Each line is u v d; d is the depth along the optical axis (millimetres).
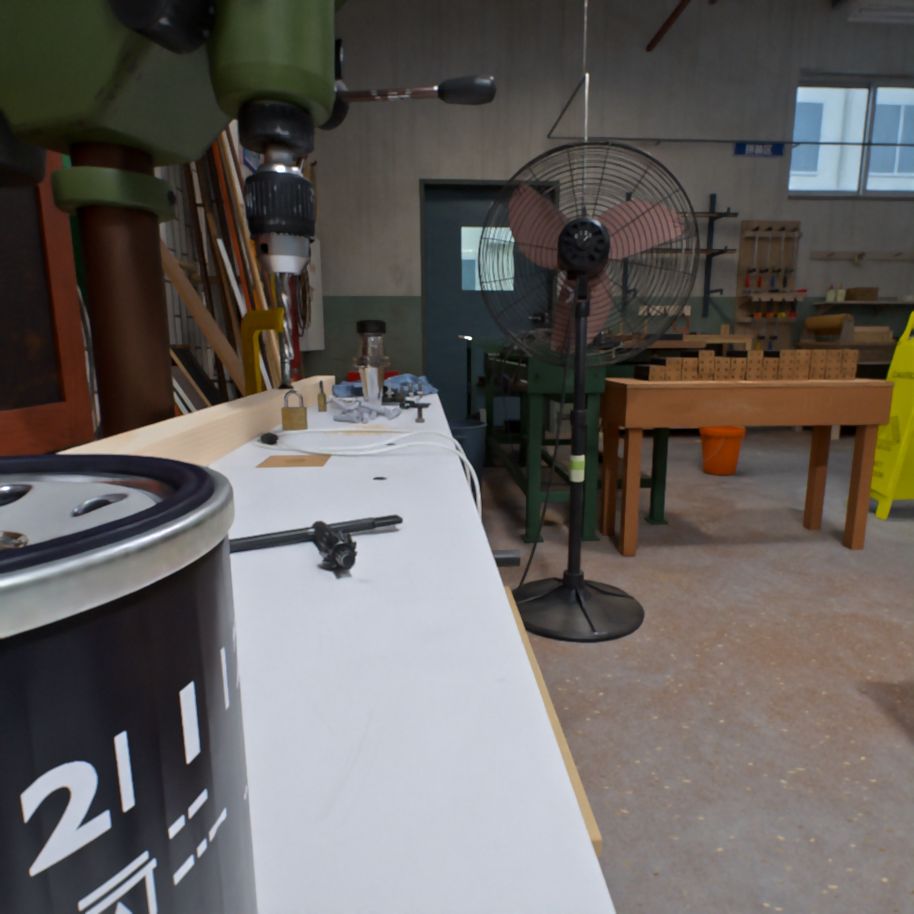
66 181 538
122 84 492
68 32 496
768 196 5179
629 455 2185
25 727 54
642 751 1176
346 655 210
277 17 454
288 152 510
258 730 169
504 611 244
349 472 511
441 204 5187
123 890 64
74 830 59
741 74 4984
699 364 2232
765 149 5103
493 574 283
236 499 423
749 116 5049
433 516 379
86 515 82
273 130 484
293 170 507
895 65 5058
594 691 1380
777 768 1128
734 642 1604
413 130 4882
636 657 1529
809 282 5340
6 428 859
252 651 213
